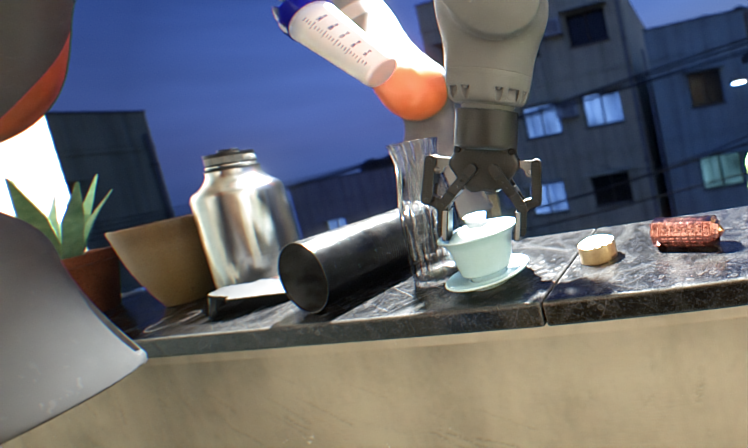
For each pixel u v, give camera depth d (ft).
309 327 1.451
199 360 1.652
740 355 1.286
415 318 1.372
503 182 1.486
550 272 1.557
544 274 1.547
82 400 1.108
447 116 3.303
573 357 1.374
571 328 1.360
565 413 1.409
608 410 1.382
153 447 1.776
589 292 1.303
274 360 1.584
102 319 1.324
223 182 1.969
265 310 1.709
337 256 1.574
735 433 1.324
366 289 1.755
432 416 1.498
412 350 1.471
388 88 2.756
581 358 1.370
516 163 1.496
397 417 1.525
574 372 1.381
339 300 1.632
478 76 1.331
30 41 1.144
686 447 1.357
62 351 1.120
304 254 1.688
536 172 1.510
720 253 1.422
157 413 1.740
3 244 1.085
